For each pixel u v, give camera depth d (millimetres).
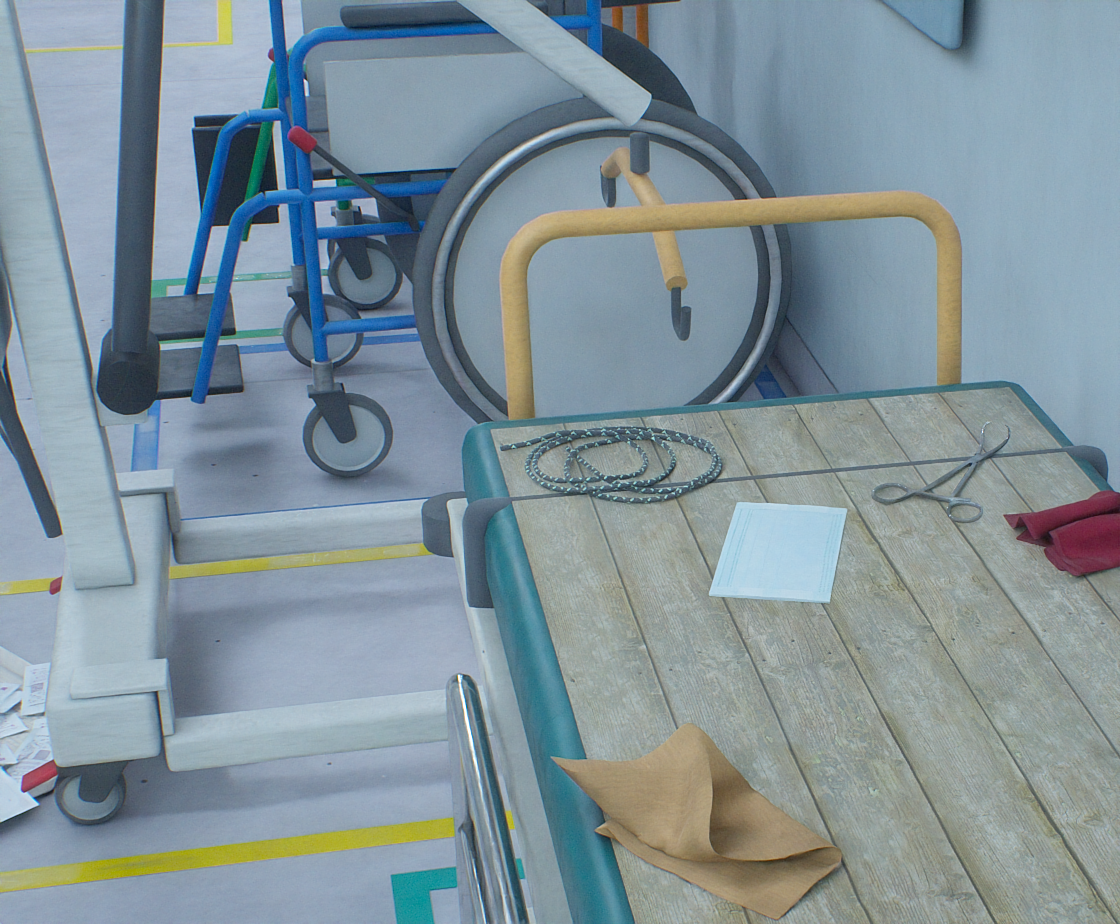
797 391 3729
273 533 2943
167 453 3454
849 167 3270
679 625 1675
